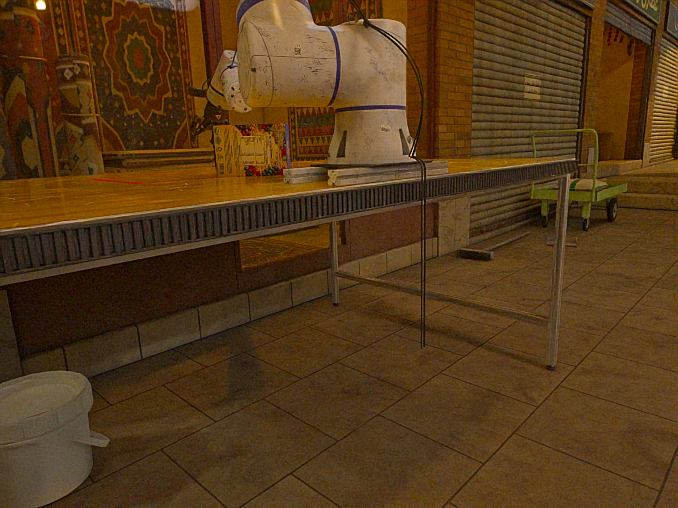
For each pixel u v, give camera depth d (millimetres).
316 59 902
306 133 4637
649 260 3530
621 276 3154
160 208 645
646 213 5635
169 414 1690
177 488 1318
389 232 3428
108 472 1394
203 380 1931
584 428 1525
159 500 1275
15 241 498
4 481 1225
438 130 3657
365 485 1305
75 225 538
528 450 1427
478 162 1662
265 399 1769
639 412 1603
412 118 3799
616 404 1655
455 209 3969
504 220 4838
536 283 3067
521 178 1360
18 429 1185
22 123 2246
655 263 3442
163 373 2004
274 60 873
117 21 3870
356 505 1234
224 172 1317
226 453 1463
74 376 1422
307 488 1301
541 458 1390
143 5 3986
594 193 4444
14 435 1184
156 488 1321
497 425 1558
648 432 1494
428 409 1665
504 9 4265
